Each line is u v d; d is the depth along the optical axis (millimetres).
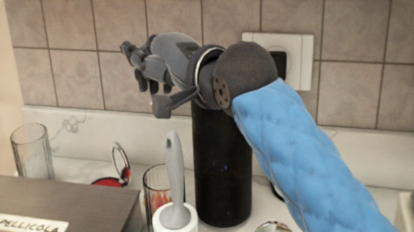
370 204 428
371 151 830
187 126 892
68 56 907
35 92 956
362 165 844
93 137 949
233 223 777
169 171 609
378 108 812
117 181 898
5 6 896
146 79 700
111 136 939
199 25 826
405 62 773
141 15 843
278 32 800
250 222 797
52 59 918
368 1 750
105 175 927
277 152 456
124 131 927
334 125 842
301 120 460
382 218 417
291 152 451
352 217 415
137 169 938
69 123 949
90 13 863
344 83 809
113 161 909
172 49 612
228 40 825
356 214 415
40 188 791
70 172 941
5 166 1060
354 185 435
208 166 741
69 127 953
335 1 761
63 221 721
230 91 493
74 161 972
